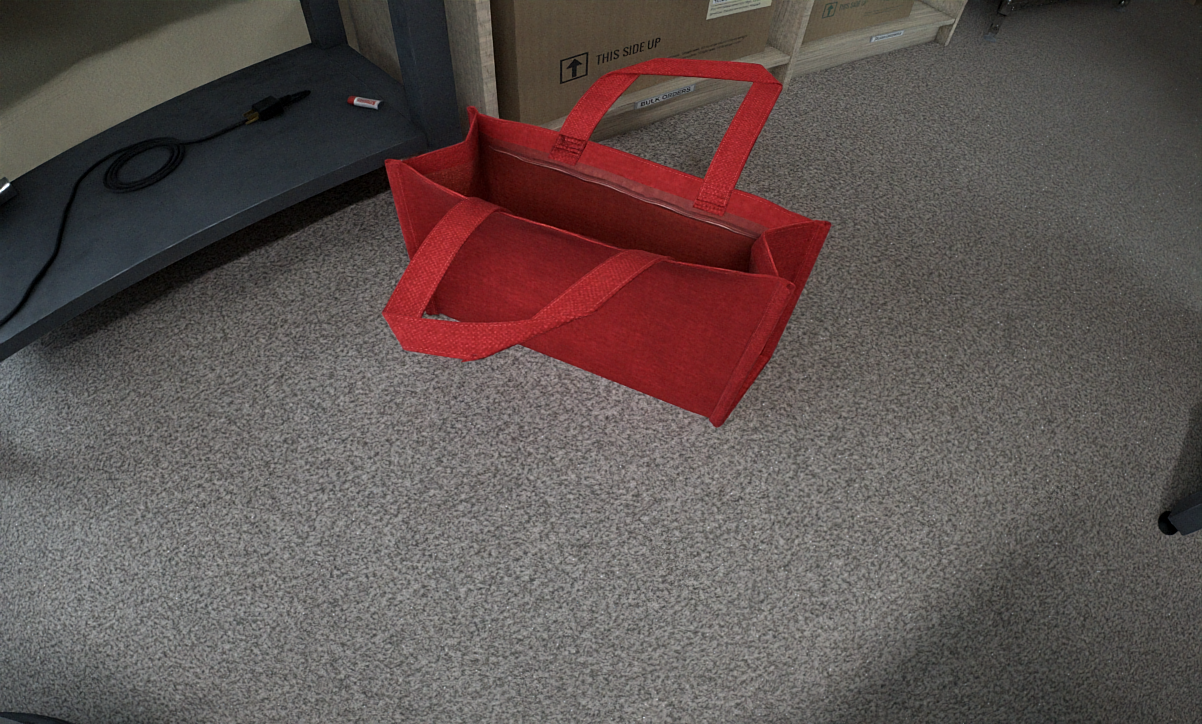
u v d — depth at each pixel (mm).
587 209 736
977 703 631
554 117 962
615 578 721
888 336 895
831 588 714
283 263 940
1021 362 879
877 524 754
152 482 757
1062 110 1259
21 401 808
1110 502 763
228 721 609
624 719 636
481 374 850
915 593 708
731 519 758
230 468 773
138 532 721
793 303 734
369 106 826
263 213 758
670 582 719
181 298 907
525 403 831
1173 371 880
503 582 715
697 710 642
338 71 889
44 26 662
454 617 692
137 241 711
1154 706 600
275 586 700
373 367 852
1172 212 1098
